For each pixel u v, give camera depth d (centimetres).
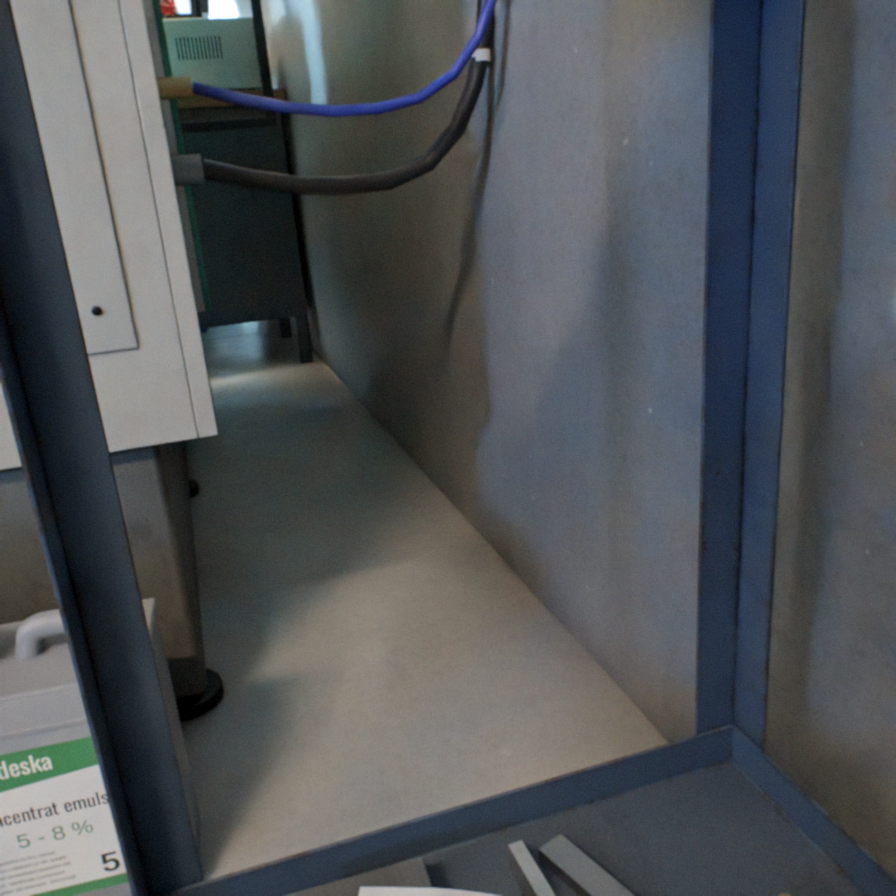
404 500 161.2
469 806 56.5
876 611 57.2
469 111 102.6
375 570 134.3
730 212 49.9
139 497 87.8
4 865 68.9
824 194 55.2
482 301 122.0
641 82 73.4
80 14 72.4
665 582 84.5
